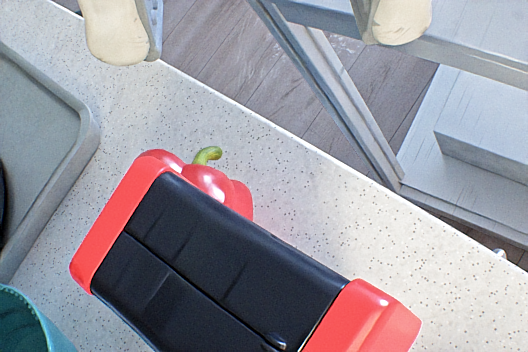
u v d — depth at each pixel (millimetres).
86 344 398
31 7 593
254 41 1619
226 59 1637
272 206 378
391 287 325
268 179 386
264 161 393
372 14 103
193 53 1701
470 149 1008
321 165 374
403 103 1355
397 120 1346
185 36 1742
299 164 381
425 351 303
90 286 185
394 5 100
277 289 152
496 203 1028
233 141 410
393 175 1081
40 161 483
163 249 178
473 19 506
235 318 155
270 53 1579
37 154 489
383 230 340
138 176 191
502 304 294
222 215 173
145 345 378
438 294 312
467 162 1075
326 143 1404
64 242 442
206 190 327
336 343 139
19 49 571
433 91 1179
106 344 391
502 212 1016
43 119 502
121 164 446
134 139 450
